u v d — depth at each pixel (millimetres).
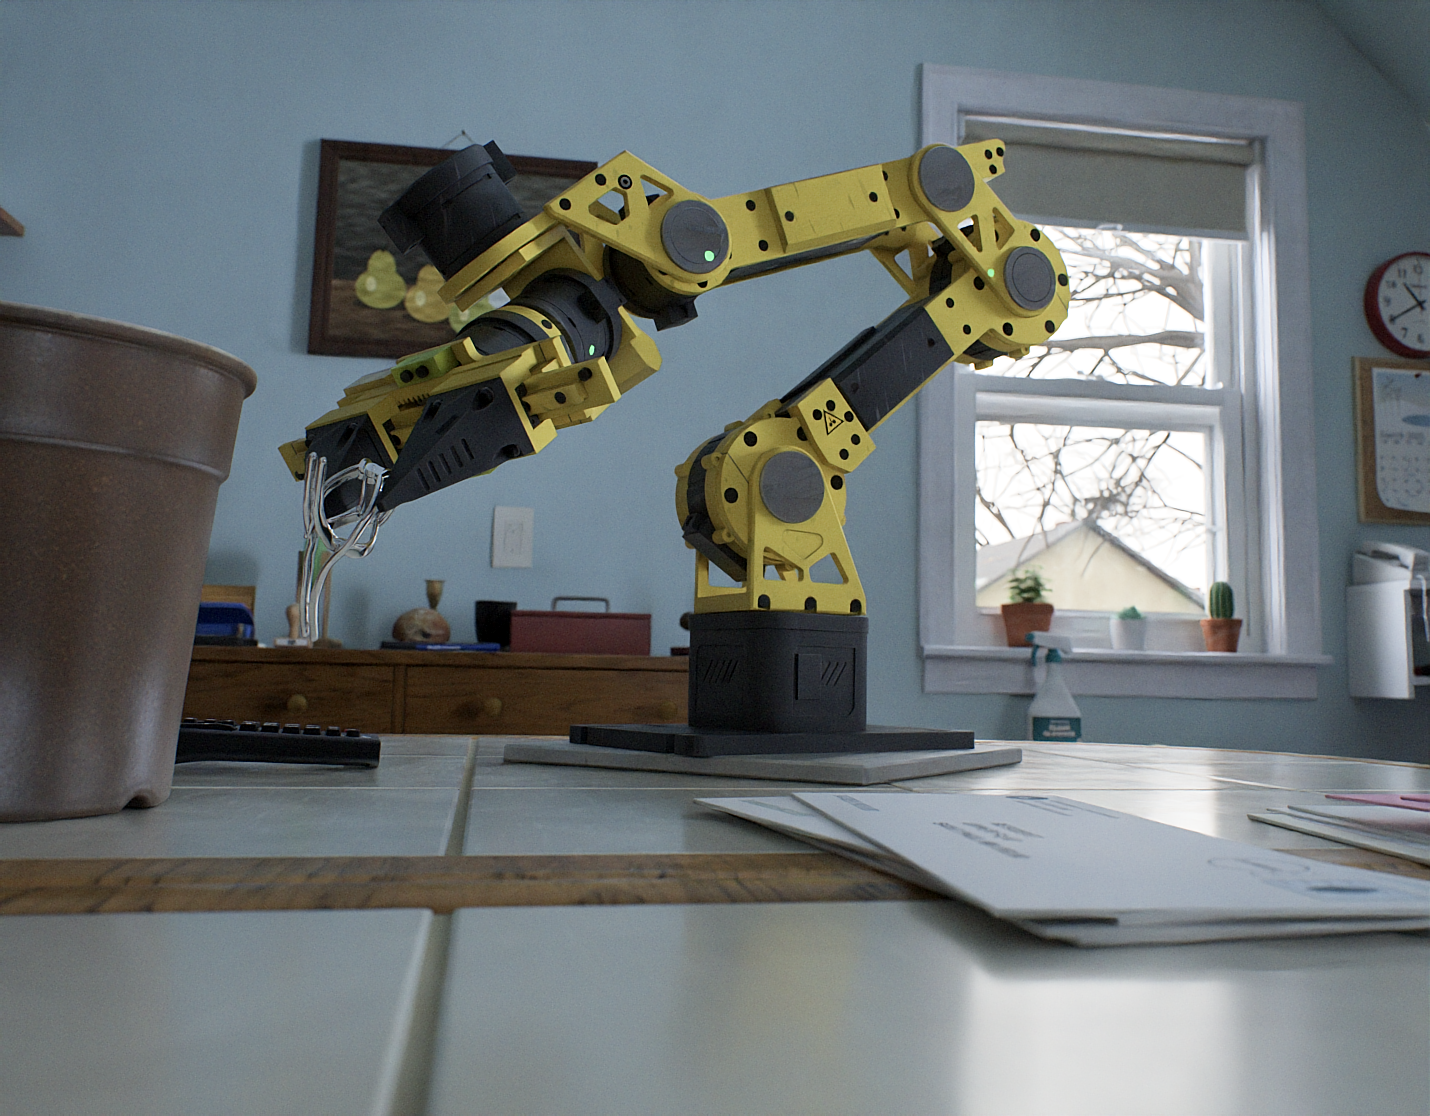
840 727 719
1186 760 847
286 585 2524
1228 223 3018
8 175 2526
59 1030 175
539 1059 166
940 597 2730
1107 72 2957
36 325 392
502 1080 158
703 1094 154
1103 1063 170
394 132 2664
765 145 2797
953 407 2786
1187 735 2802
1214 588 2841
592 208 758
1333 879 291
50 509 399
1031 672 2743
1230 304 3111
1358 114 3055
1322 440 2940
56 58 2567
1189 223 3001
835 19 2859
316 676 2092
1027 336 821
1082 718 2766
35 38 2565
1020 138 2920
